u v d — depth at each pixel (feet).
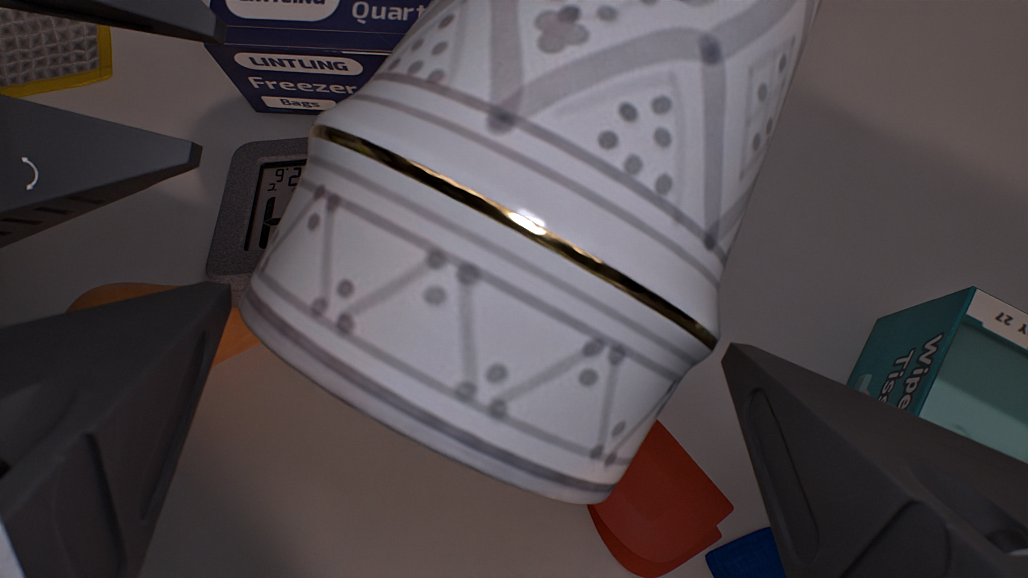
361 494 1.219
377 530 1.205
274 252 0.363
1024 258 1.285
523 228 0.297
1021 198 1.309
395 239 0.313
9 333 0.274
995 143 1.333
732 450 1.222
